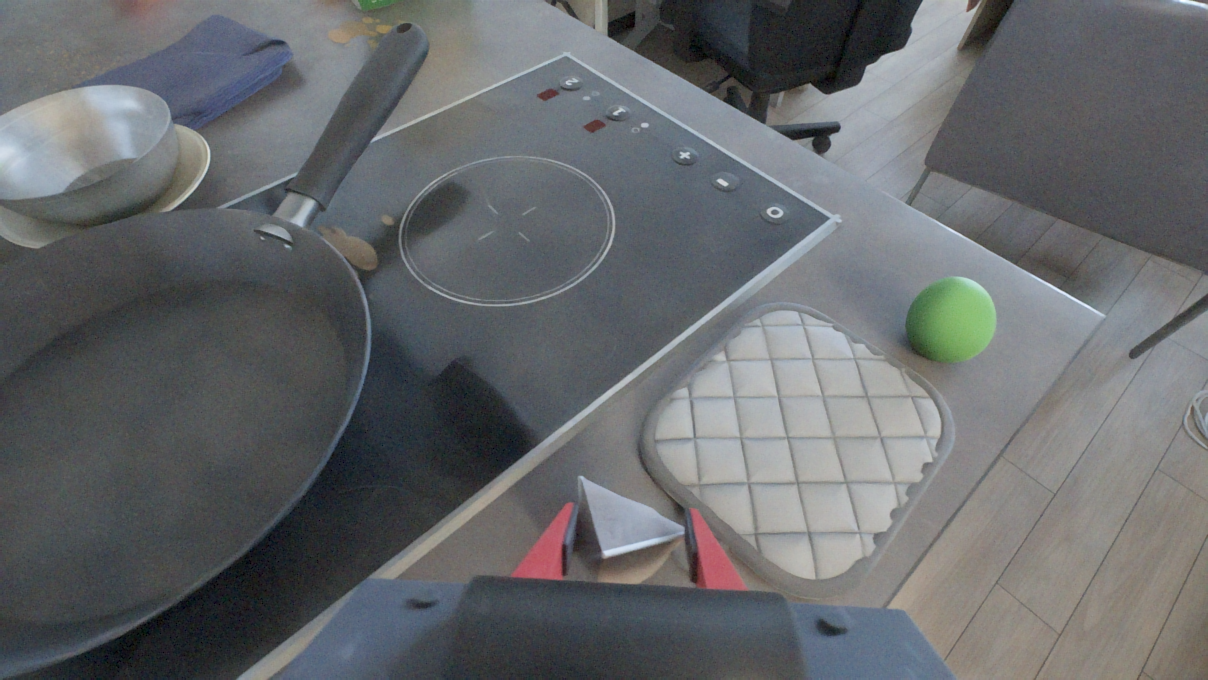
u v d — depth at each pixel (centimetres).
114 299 32.1
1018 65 111.1
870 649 11.7
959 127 125.1
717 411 28.1
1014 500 117.8
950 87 209.9
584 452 28.0
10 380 29.3
